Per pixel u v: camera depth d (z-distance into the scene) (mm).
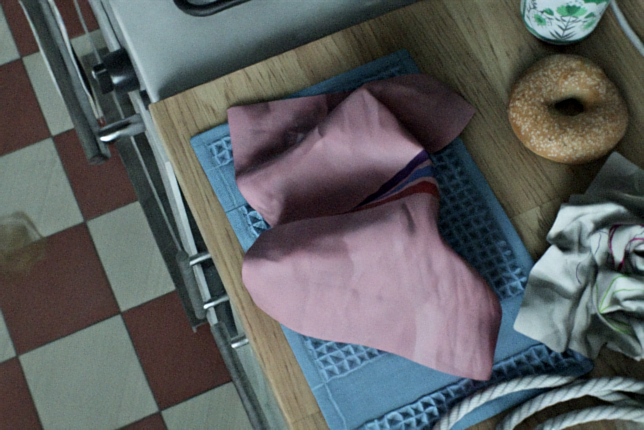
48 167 1822
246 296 763
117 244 1764
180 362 1683
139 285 1735
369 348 744
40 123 1856
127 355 1688
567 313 752
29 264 1750
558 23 808
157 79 861
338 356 742
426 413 725
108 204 1794
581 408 729
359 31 851
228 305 1352
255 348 749
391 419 724
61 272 1745
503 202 791
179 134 815
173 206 1114
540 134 787
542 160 805
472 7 860
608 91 803
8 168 1822
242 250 777
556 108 822
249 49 871
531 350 743
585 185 796
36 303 1724
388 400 729
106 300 1725
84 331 1704
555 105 808
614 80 832
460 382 734
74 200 1797
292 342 746
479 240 776
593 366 738
